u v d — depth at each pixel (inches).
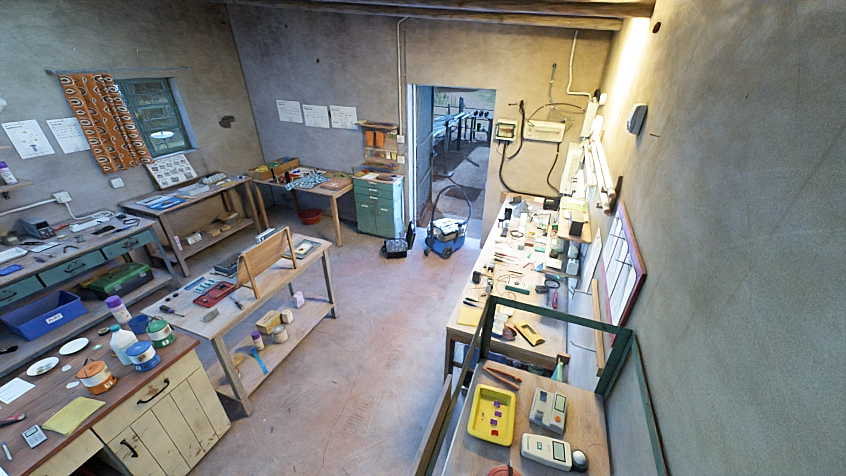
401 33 141.61
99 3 123.38
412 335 123.36
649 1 58.24
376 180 166.53
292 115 181.31
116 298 75.04
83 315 118.13
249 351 105.52
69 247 110.29
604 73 116.44
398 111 158.54
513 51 129.85
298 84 171.14
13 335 109.85
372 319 130.09
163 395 70.07
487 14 106.56
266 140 196.57
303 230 191.01
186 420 76.38
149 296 138.82
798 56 18.61
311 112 176.06
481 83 139.51
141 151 140.11
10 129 109.29
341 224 198.53
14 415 57.91
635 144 50.76
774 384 15.46
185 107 156.41
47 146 117.75
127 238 120.13
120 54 131.34
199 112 162.76
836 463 11.96
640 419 28.81
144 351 64.99
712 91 28.20
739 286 19.23
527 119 139.71
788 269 16.00
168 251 154.68
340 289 145.59
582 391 39.73
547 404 37.50
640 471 26.95
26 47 109.16
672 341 25.79
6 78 106.48
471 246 180.01
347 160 182.45
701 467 19.52
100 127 127.69
